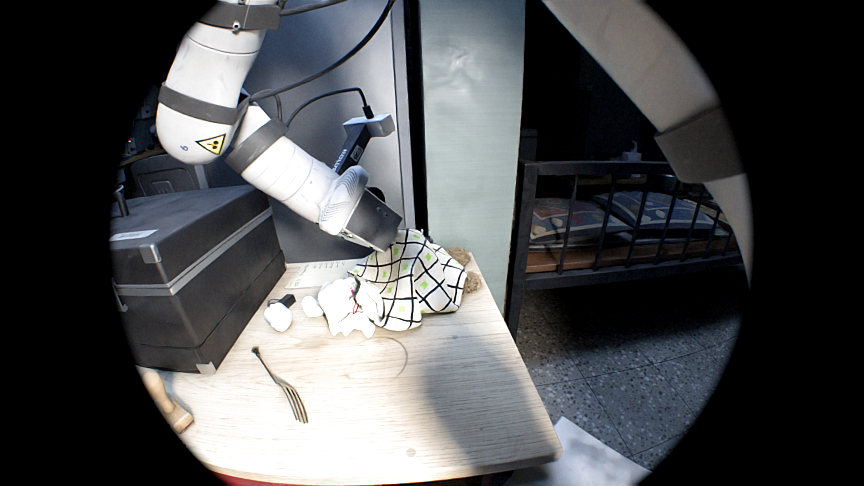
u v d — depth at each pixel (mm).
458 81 527
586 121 3643
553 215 860
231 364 363
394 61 533
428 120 553
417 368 362
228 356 376
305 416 294
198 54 178
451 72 519
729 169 55
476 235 666
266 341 408
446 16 477
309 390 330
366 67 541
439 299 449
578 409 825
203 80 194
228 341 385
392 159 622
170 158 942
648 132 3745
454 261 519
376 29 224
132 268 270
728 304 1202
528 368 994
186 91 195
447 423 290
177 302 297
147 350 320
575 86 3512
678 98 60
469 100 543
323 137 590
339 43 518
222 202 412
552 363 1007
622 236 940
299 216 657
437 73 518
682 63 51
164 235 289
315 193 332
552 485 273
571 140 3769
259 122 289
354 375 352
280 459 249
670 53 51
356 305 444
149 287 281
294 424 287
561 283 789
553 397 875
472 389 329
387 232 412
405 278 440
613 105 3575
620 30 56
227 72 200
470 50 505
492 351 384
